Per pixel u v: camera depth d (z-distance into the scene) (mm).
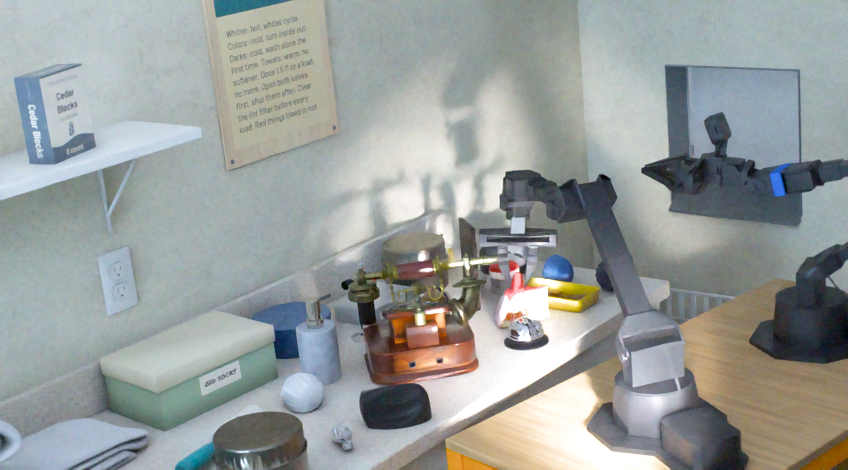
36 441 2186
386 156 2973
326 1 2773
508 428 2163
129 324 2468
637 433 2068
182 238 2543
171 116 2490
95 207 2380
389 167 2985
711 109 3461
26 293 2289
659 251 3549
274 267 2741
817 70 3127
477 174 3239
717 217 3409
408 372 2385
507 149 3323
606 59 3483
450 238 3184
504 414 2214
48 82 2097
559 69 3461
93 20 2333
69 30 2297
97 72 2351
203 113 2549
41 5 2249
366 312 2597
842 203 3183
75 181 2341
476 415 2292
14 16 2212
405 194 3038
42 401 2299
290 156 2742
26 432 2280
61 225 2328
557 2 3420
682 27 3317
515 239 2587
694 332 2473
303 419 2284
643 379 2073
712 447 1932
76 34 2309
